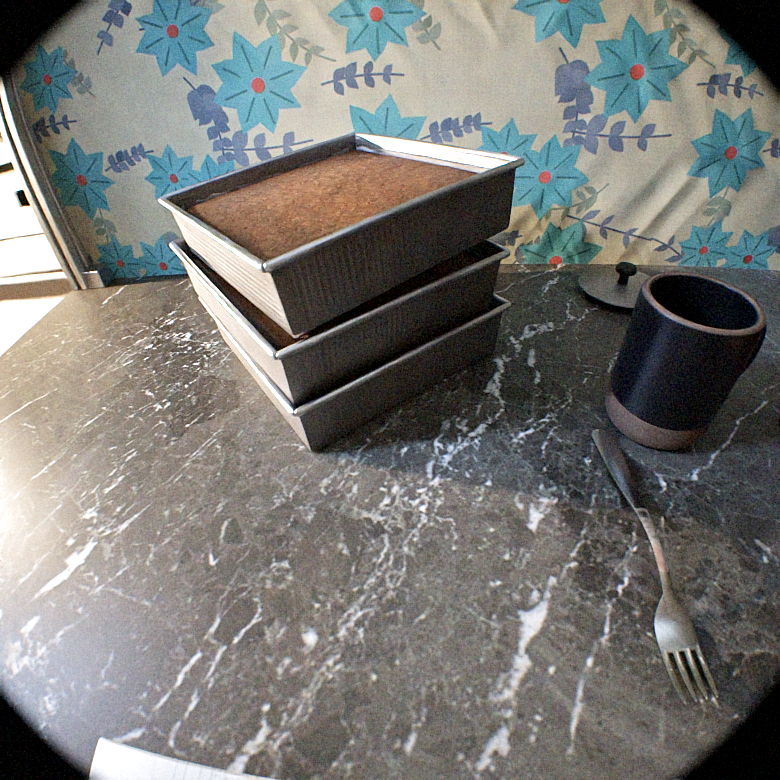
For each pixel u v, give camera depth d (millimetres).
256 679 215
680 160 442
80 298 573
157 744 190
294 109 449
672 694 192
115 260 591
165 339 472
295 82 430
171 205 329
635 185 468
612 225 503
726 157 431
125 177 509
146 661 223
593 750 179
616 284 465
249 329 274
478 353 396
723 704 182
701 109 403
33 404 402
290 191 345
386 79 423
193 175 504
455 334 347
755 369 369
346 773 181
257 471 323
